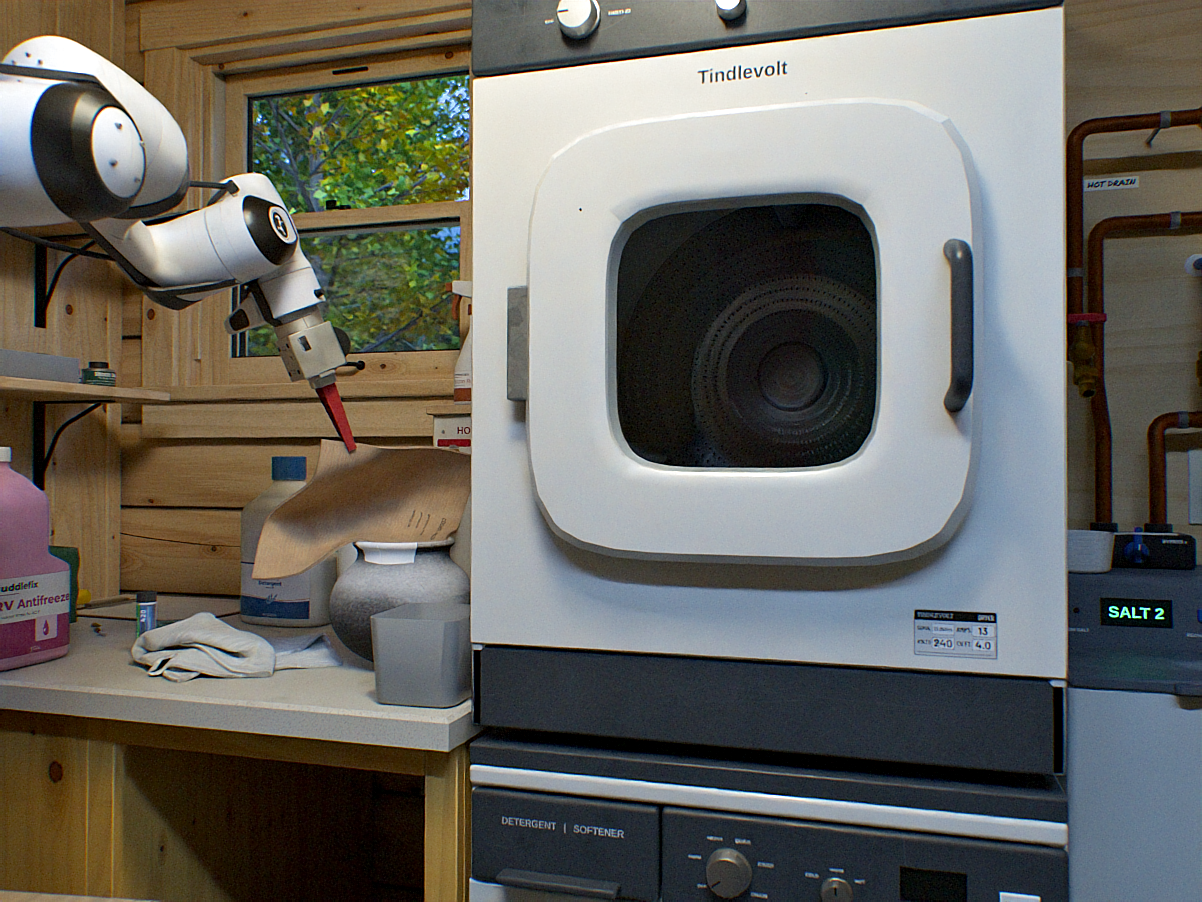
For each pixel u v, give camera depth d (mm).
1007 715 912
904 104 913
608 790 1017
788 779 966
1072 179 1407
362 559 1315
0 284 1789
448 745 1060
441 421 1720
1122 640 1268
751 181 949
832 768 982
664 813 998
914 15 937
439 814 1097
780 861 962
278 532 1364
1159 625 1257
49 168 730
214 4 1989
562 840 1028
